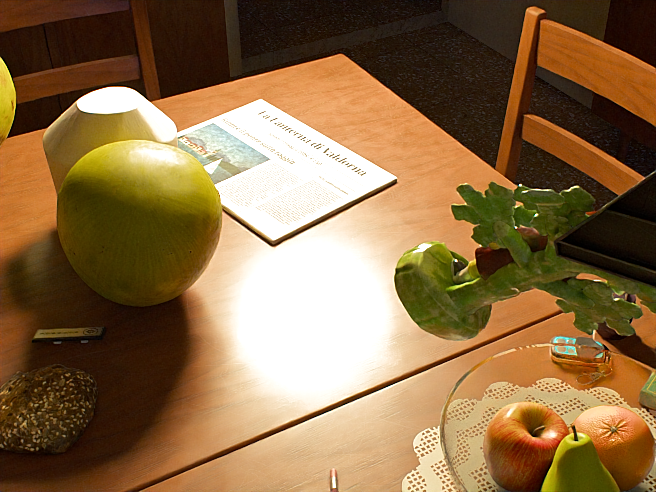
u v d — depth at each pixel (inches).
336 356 38.88
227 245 45.09
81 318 40.92
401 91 122.09
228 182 49.03
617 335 39.32
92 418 36.23
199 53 103.33
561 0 115.87
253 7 144.60
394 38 135.15
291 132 53.14
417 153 51.73
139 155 37.33
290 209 47.00
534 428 32.30
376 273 43.27
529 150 110.02
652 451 31.63
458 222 46.46
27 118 97.39
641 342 39.40
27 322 40.74
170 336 39.94
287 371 38.20
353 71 59.81
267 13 142.71
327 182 48.95
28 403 34.76
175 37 100.85
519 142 63.65
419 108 118.39
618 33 95.80
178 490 33.44
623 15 94.42
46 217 47.09
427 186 49.07
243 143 52.21
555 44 58.25
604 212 17.91
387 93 57.39
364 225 46.32
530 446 31.19
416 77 125.25
